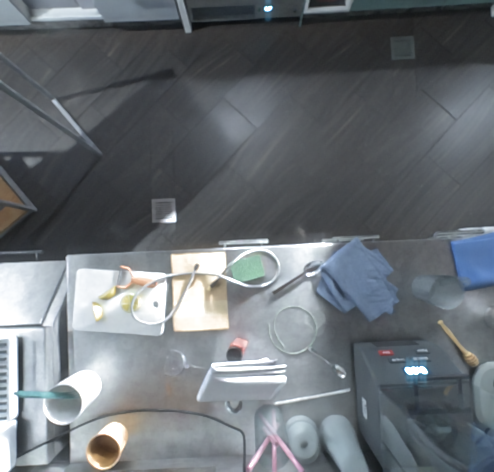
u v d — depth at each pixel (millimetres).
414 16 1815
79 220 1771
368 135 1788
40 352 803
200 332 854
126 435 832
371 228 1767
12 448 762
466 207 1771
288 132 1790
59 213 1773
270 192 1776
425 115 1792
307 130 1790
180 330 850
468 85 1799
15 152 1787
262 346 852
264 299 857
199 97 1799
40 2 1655
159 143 1788
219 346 853
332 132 1789
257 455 677
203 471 667
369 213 1771
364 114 1793
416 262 861
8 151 1788
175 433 843
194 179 1780
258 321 855
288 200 1774
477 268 848
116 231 1768
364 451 835
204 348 852
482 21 1814
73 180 1780
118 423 841
